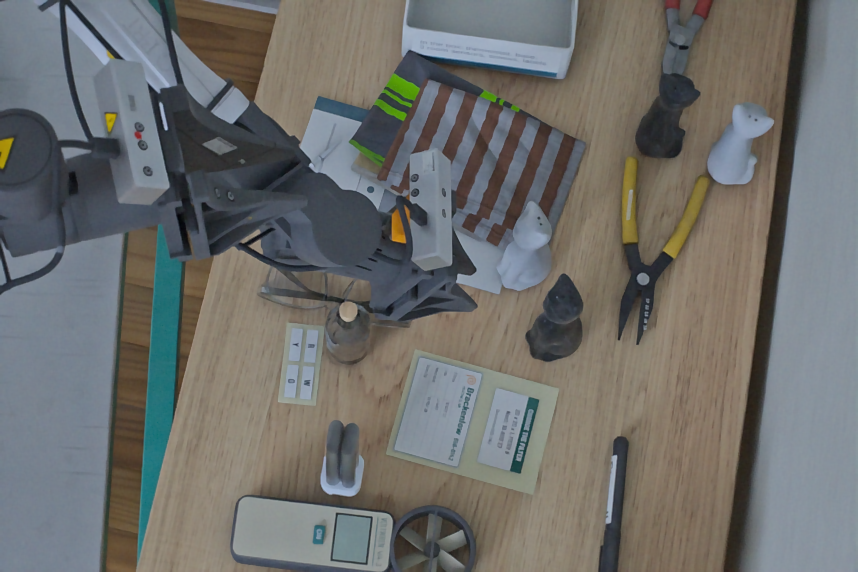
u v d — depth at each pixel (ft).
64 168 3.614
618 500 4.969
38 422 4.999
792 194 5.375
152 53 4.263
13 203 3.549
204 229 3.801
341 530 4.849
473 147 5.332
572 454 5.057
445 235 4.417
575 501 5.008
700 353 5.185
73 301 5.134
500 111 5.351
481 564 4.931
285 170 4.562
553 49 5.302
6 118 3.551
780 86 5.515
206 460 4.999
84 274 5.165
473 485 5.011
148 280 7.835
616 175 5.376
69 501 4.922
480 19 5.535
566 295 4.854
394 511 4.973
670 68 5.475
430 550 4.855
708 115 5.465
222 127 3.881
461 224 5.259
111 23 4.210
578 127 5.428
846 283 4.341
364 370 5.117
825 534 4.024
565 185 5.346
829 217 4.721
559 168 5.354
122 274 5.281
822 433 4.280
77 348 5.083
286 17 5.516
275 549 4.823
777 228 5.535
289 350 5.123
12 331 5.092
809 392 4.537
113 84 3.574
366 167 5.318
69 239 3.779
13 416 5.001
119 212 3.759
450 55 5.417
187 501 4.954
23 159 3.520
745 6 5.612
